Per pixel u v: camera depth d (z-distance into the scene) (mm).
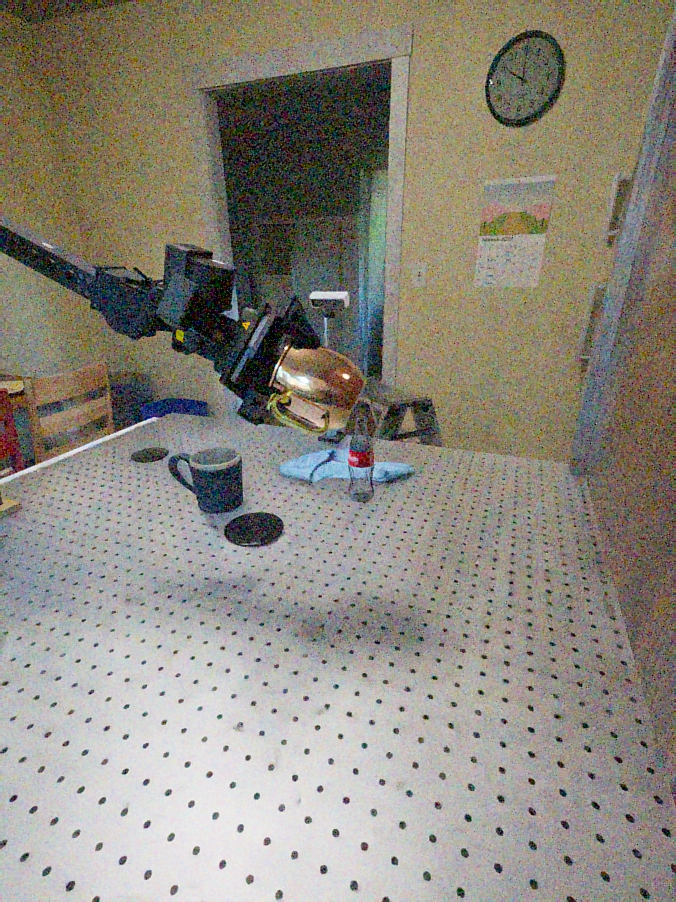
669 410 528
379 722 456
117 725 458
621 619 584
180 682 502
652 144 766
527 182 1898
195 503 877
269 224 4378
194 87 2210
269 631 569
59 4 2220
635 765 418
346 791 398
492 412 2317
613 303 868
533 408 2240
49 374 2713
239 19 2054
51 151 2570
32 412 1550
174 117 2317
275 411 482
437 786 401
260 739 441
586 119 1769
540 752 428
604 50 1684
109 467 1039
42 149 2523
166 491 925
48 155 2557
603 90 1723
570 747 433
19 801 397
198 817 382
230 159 4384
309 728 451
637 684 496
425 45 1856
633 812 383
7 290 2436
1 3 2222
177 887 344
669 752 410
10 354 2490
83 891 340
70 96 2472
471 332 2205
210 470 797
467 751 429
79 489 939
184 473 1004
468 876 344
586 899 333
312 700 479
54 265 588
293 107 3616
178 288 412
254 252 4653
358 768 416
